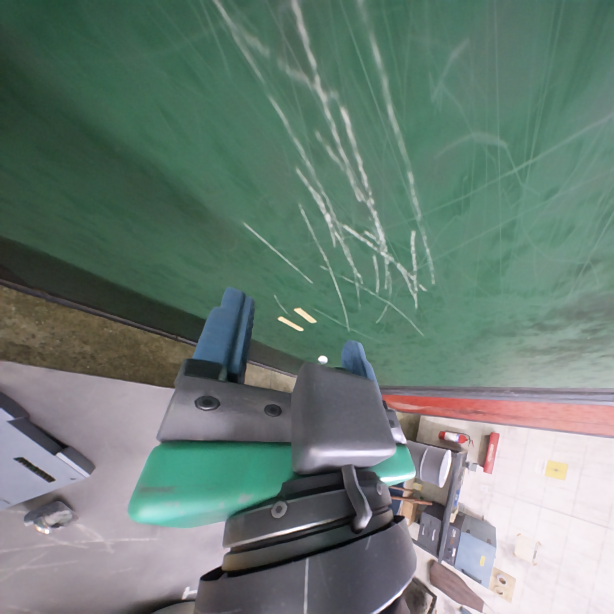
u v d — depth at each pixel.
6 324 0.456
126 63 0.085
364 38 0.070
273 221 0.147
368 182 0.113
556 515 1.961
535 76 0.072
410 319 0.250
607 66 0.068
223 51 0.078
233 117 0.096
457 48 0.069
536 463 2.096
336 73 0.078
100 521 0.178
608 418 0.633
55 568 0.162
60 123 0.110
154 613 0.217
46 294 0.388
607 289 0.157
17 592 0.150
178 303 0.322
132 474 0.189
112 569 0.189
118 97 0.095
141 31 0.076
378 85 0.079
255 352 0.568
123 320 0.470
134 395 0.182
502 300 0.189
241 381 0.063
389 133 0.092
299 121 0.093
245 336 0.068
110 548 0.186
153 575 0.214
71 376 0.154
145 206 0.153
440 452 1.920
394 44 0.070
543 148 0.089
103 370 0.577
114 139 0.113
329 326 0.311
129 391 0.179
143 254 0.212
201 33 0.075
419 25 0.066
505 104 0.079
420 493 2.950
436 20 0.065
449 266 0.160
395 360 0.425
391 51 0.072
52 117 0.108
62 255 0.240
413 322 0.256
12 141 0.123
